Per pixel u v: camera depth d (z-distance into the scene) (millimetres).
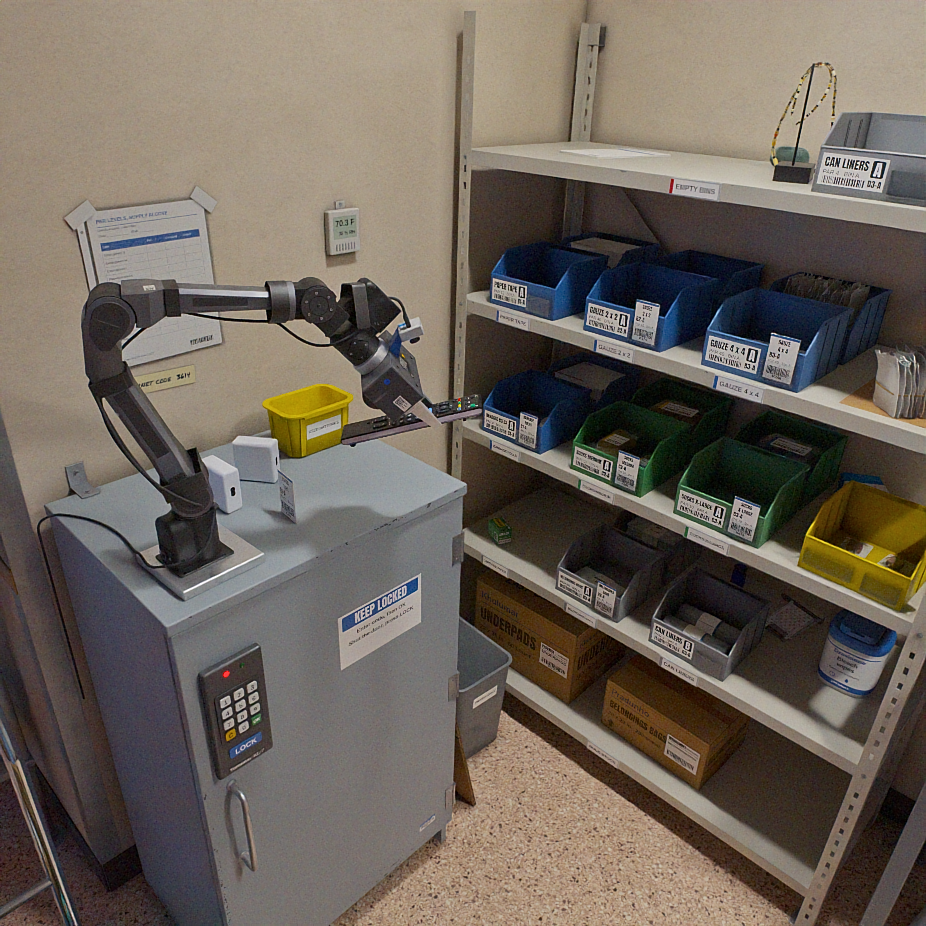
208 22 1311
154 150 1321
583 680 2257
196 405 1554
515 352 2253
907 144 1356
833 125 1285
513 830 2022
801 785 2006
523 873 1914
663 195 1983
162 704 1242
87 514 1342
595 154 1706
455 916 1811
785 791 1988
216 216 1445
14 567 1395
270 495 1420
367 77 1575
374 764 1593
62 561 1417
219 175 1421
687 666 1805
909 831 1428
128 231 1334
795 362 1403
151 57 1265
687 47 1819
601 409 1894
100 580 1269
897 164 1208
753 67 1730
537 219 2117
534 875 1910
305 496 1420
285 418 1492
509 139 1932
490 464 2357
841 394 1426
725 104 1800
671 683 2091
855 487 1602
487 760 2225
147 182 1331
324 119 1537
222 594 1154
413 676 1584
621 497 1774
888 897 1506
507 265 1893
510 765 2212
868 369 1553
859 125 1359
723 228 1899
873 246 1674
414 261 1844
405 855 1823
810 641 1897
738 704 1724
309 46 1459
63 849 1929
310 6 1433
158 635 1136
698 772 1960
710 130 1844
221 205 1444
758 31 1698
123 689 1397
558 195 2146
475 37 1740
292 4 1406
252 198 1485
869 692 1720
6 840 1945
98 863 1793
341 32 1497
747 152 1800
